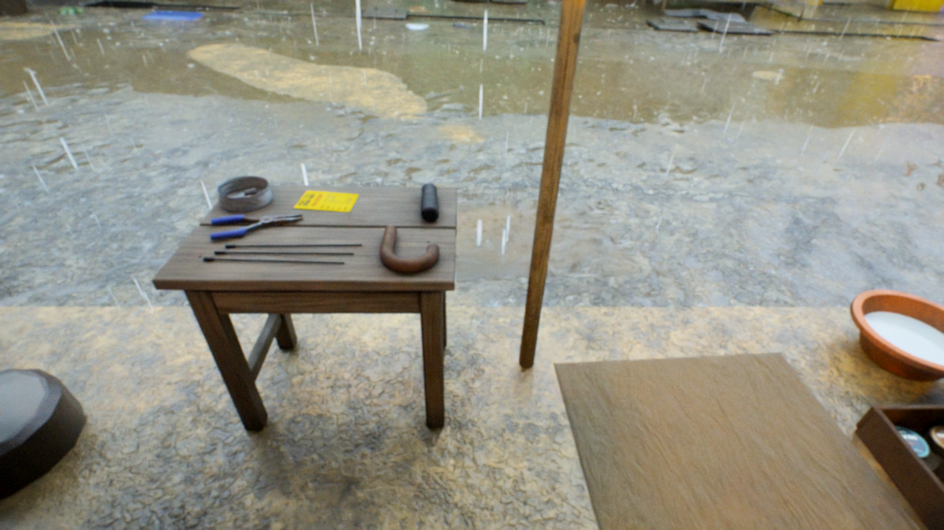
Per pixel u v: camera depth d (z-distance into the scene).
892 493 0.950
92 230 1.569
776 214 1.868
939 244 1.746
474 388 1.110
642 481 0.944
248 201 0.877
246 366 0.913
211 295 0.782
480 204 1.836
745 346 1.261
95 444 0.955
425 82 3.081
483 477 0.938
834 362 1.229
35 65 2.992
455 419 1.040
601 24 4.924
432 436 1.005
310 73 3.101
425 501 0.895
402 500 0.894
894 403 1.132
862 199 2.013
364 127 2.412
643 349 1.235
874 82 3.606
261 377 1.107
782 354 1.244
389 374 1.131
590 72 3.461
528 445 0.998
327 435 0.995
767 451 1.011
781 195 2.013
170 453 0.947
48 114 2.359
